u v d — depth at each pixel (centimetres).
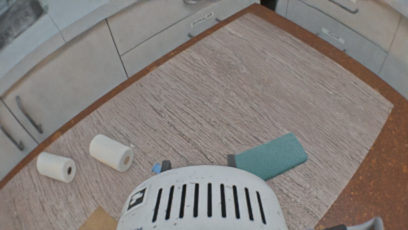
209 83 63.5
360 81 61.9
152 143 54.8
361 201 44.4
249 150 50.7
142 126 57.4
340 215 43.5
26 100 57.6
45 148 55.2
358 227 9.7
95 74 70.9
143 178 50.3
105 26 64.1
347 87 60.9
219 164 51.3
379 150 50.4
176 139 55.1
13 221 43.6
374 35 76.5
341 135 53.3
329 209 44.4
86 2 58.4
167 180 10.8
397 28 67.9
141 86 64.2
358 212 43.3
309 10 93.4
